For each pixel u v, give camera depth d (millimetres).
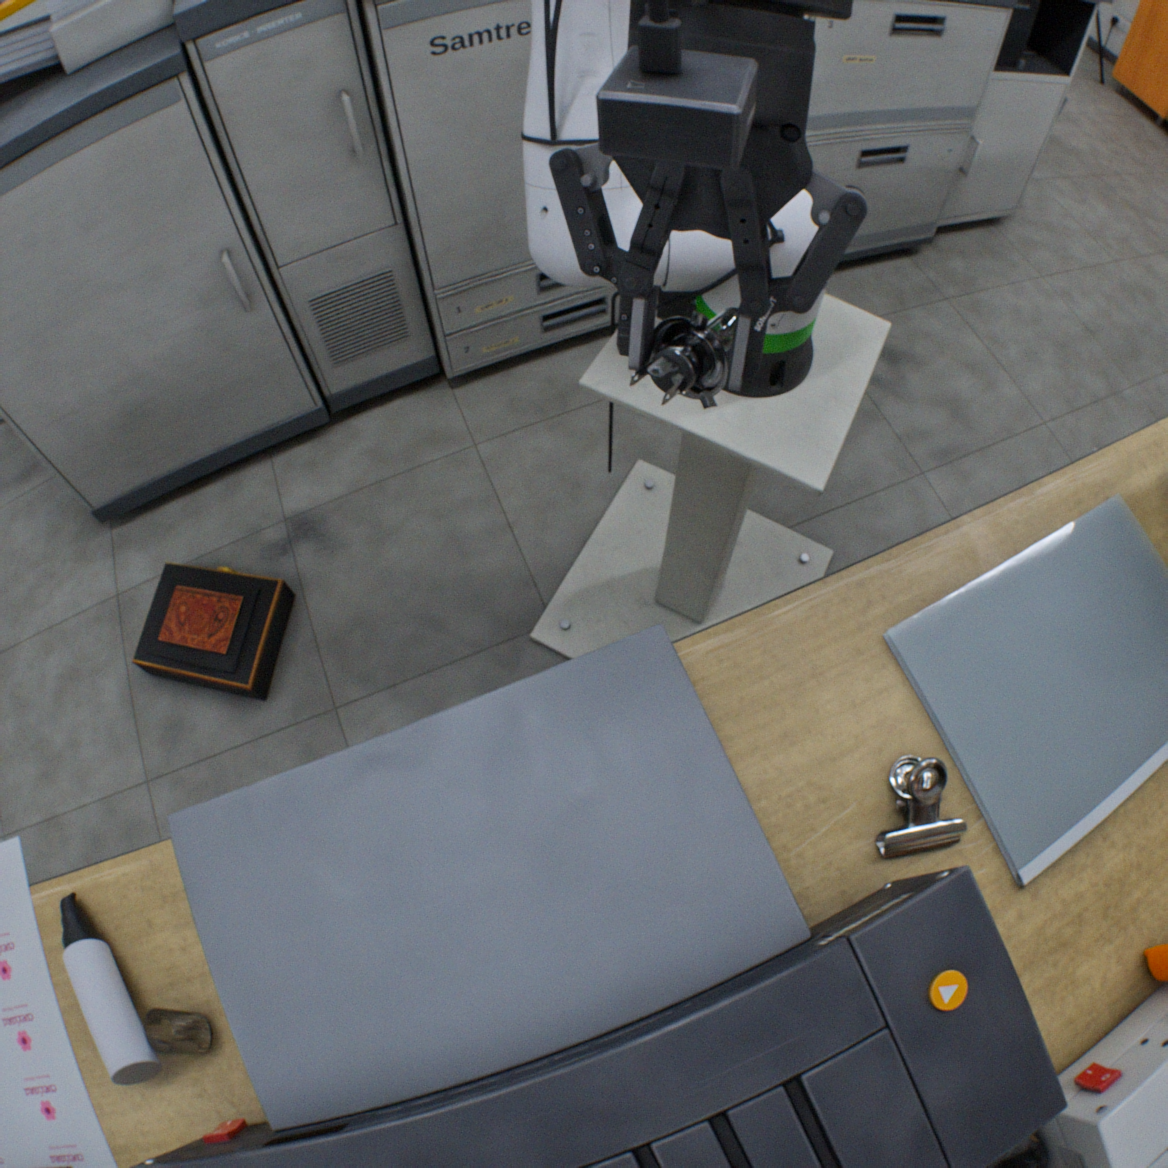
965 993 318
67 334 1091
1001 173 1777
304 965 384
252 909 397
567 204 301
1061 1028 401
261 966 383
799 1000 326
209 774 1361
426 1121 302
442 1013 375
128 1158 364
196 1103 391
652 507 1575
